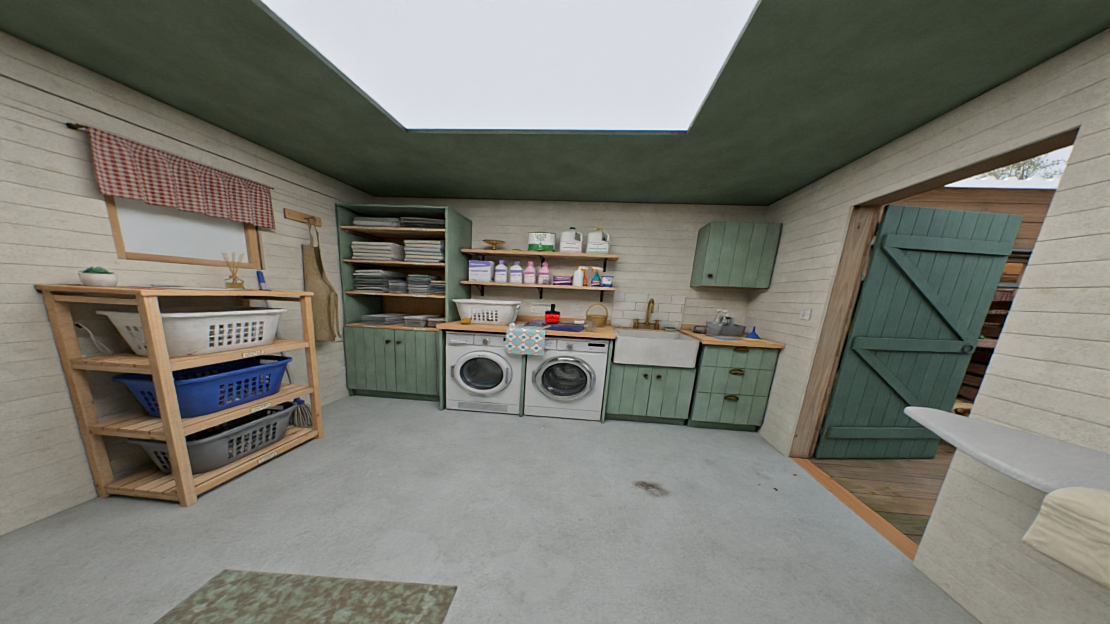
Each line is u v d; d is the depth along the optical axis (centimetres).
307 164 206.9
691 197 236.8
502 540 120.1
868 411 190.1
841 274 172.3
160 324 116.0
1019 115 99.8
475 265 261.6
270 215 184.7
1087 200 83.8
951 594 104.9
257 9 89.9
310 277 213.3
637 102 128.1
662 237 260.4
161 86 128.8
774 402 214.0
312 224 216.8
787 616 96.0
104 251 128.3
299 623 87.0
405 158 189.7
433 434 204.3
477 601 96.2
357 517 128.4
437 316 275.6
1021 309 94.7
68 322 118.7
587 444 200.5
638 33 94.6
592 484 158.4
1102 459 65.9
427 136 160.7
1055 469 60.6
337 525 123.7
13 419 111.8
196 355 134.6
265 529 120.0
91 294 126.1
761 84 110.9
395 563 108.0
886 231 166.0
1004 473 61.4
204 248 165.0
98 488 131.7
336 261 241.7
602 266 269.5
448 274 237.8
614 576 107.0
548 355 229.5
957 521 105.2
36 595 91.8
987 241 170.3
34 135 110.2
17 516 114.3
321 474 156.1
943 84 106.7
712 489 159.0
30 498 116.7
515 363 233.1
